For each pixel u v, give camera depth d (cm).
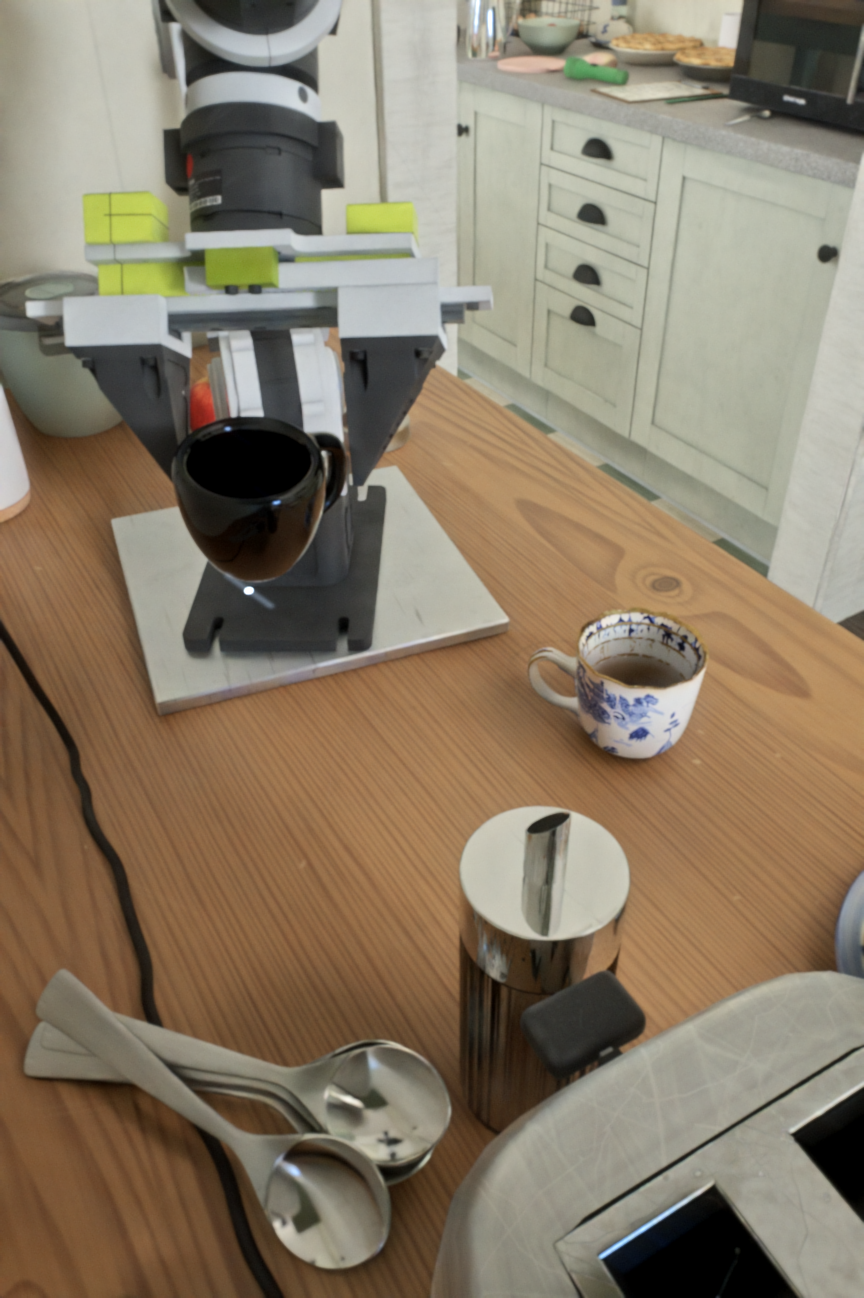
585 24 292.2
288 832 57.3
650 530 82.3
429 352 42.9
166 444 45.6
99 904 53.5
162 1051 44.2
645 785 59.9
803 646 70.2
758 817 57.9
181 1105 42.2
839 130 197.0
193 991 49.4
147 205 42.3
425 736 63.4
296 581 72.5
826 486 203.8
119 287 44.1
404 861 55.6
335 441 45.6
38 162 98.1
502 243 281.9
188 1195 41.9
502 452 93.2
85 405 93.7
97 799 59.5
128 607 74.6
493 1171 24.0
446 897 53.7
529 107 251.9
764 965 50.2
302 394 63.0
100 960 50.8
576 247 254.0
